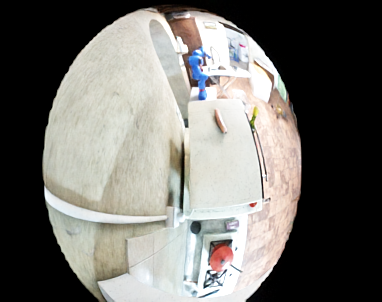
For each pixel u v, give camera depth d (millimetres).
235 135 348
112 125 181
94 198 132
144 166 302
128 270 160
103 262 109
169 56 1036
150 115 343
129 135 239
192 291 561
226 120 381
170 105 568
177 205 603
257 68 1049
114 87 170
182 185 741
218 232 708
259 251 846
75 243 62
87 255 78
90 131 127
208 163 363
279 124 1180
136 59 230
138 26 169
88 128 121
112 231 159
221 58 1893
